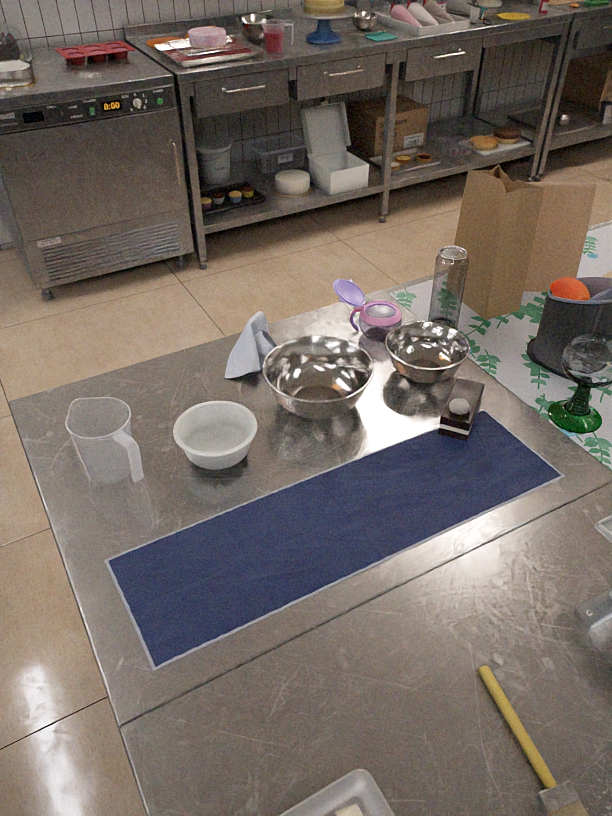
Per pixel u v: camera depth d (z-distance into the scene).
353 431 1.224
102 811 1.538
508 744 0.807
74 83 2.721
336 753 0.800
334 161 3.724
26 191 2.803
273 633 0.917
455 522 1.061
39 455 1.183
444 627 0.923
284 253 3.545
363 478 1.134
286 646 0.903
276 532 1.048
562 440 1.203
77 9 3.146
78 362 2.826
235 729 0.821
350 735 0.815
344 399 1.165
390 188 3.703
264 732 0.818
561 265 1.543
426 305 1.544
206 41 2.947
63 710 1.711
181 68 2.889
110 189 2.962
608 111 4.304
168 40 3.234
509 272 1.450
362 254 3.531
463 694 0.852
